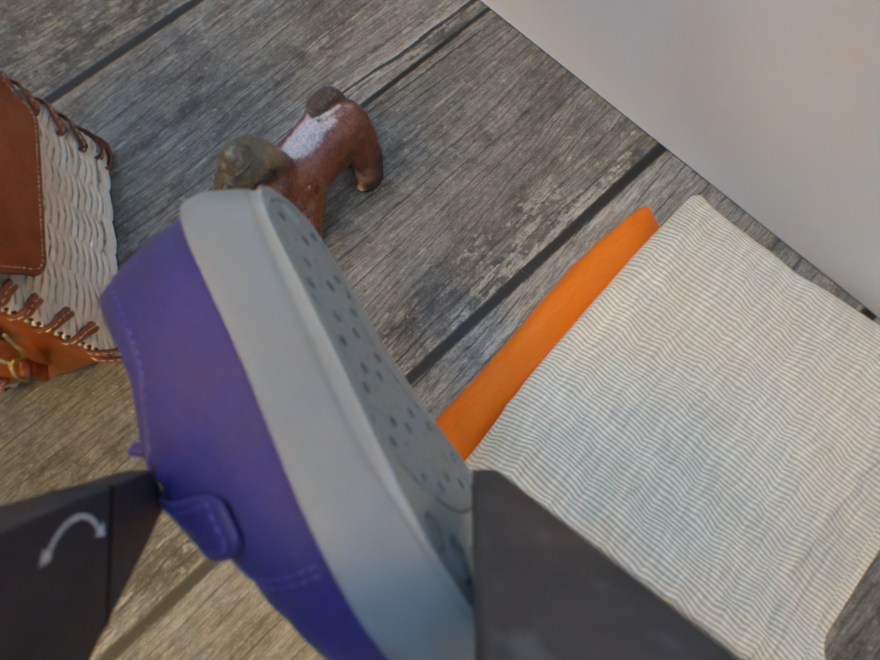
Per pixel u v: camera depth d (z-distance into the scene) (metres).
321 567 0.104
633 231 0.344
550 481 0.287
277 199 0.142
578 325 0.327
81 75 0.412
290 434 0.107
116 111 0.402
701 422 0.309
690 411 0.311
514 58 0.409
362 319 0.145
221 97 0.404
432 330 0.348
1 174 0.278
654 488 0.298
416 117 0.395
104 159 0.384
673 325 0.325
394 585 0.100
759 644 0.280
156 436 0.122
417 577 0.101
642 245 0.343
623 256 0.340
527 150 0.386
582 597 0.060
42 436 0.333
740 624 0.281
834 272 0.346
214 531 0.109
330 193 0.379
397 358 0.343
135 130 0.397
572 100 0.397
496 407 0.322
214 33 0.421
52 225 0.317
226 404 0.115
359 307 0.149
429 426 0.144
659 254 0.325
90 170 0.366
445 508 0.120
